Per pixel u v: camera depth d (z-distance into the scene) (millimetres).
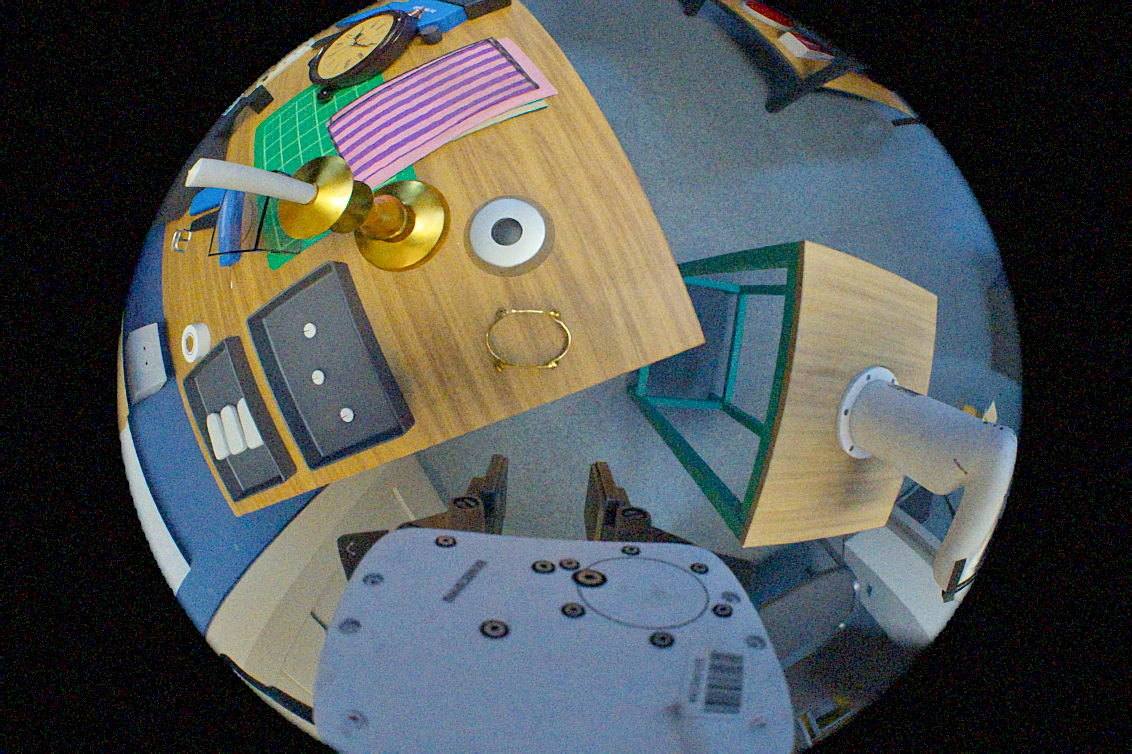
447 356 345
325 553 658
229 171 80
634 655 62
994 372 1405
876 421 361
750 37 955
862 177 1135
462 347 344
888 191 1146
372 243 303
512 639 65
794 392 413
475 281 332
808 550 1509
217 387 333
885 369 404
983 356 1364
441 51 268
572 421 1306
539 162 310
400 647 57
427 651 58
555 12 930
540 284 335
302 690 343
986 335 1335
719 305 1243
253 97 195
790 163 1129
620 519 137
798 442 428
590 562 97
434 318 337
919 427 289
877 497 461
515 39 270
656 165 1129
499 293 335
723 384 1303
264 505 372
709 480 608
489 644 62
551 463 1336
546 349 348
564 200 319
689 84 1048
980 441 189
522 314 340
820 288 387
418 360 345
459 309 337
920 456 279
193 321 315
